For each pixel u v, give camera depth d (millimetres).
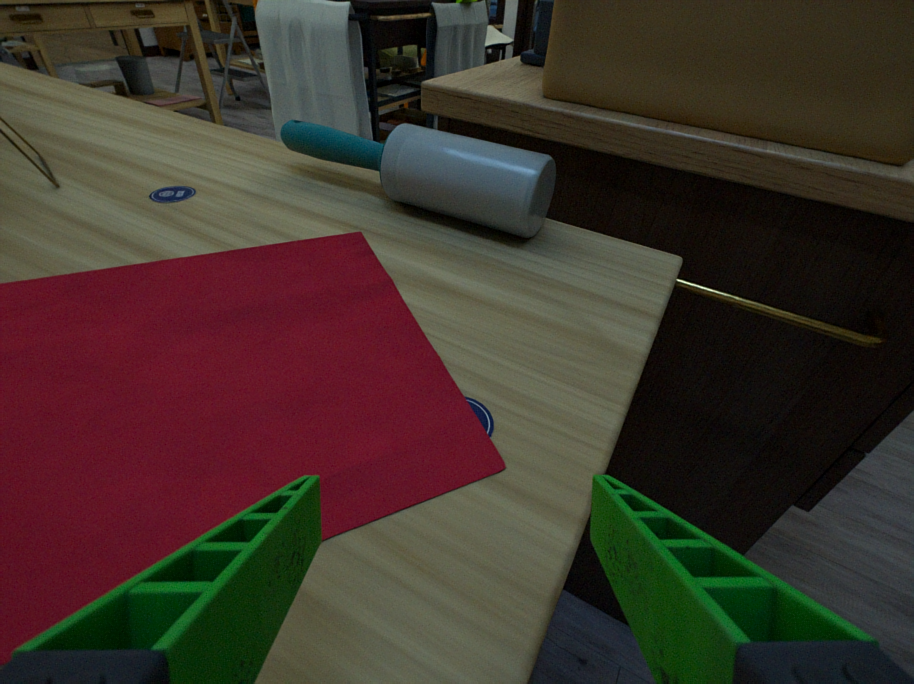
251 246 303
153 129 467
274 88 2061
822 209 396
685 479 637
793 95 381
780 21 361
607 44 425
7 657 126
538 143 483
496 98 469
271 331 238
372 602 143
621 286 297
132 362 214
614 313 273
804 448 525
